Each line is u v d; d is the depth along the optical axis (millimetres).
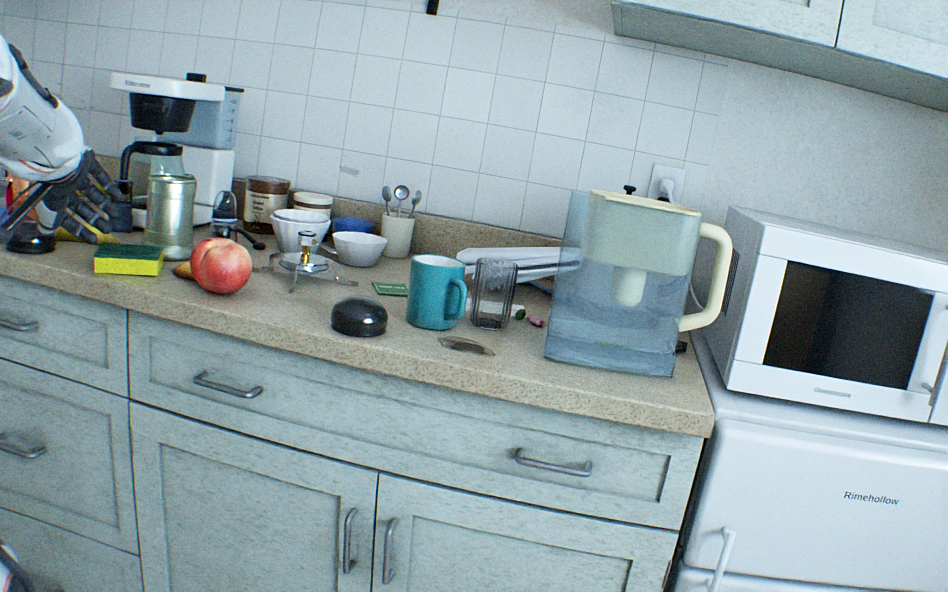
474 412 868
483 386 833
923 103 1303
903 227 1397
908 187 1379
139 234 1112
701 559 915
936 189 1377
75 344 888
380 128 1398
